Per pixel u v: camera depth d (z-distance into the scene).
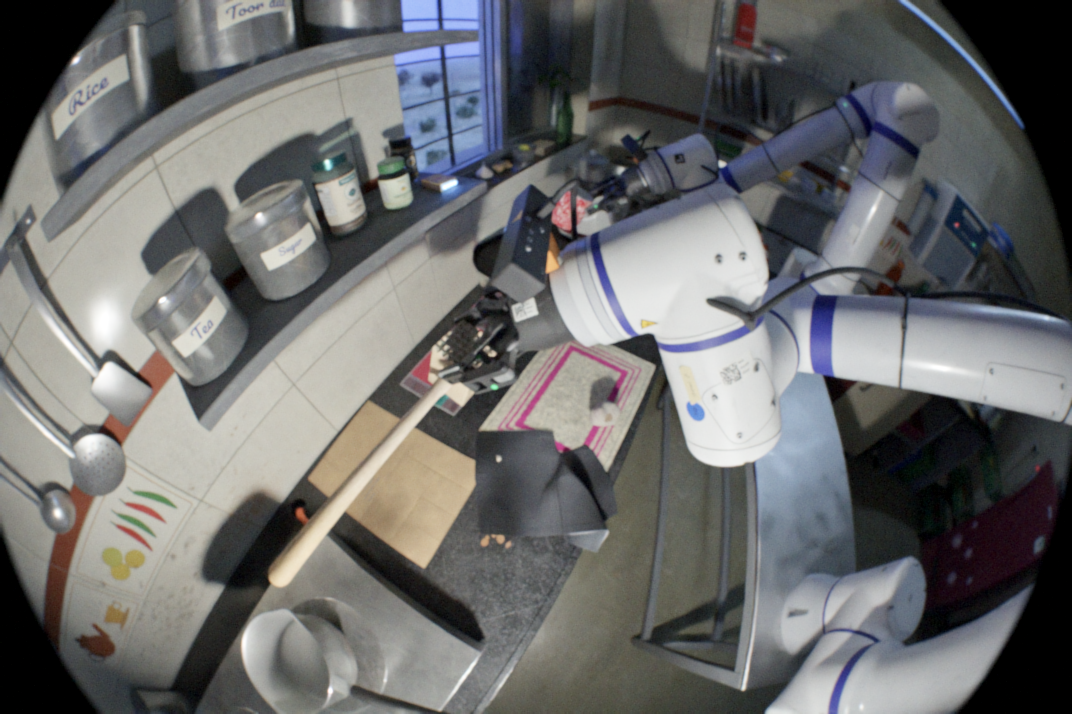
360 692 0.236
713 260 0.200
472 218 0.823
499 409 0.730
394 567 0.520
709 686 0.833
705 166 0.575
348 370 0.651
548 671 0.951
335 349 0.595
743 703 0.736
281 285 0.310
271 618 0.292
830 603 0.336
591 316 0.258
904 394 0.931
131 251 0.180
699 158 0.567
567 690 0.896
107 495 0.180
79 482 0.122
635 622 1.066
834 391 1.222
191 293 0.199
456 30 0.275
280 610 0.285
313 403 0.587
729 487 1.280
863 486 1.304
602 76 1.058
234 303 0.272
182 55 0.079
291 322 0.304
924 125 0.160
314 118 0.335
